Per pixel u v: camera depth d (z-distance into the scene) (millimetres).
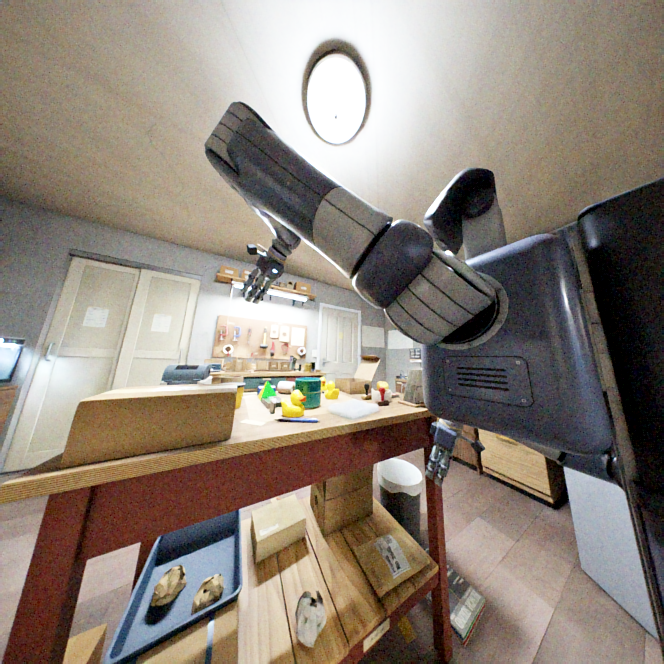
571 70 821
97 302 1850
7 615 685
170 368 644
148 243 2070
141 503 327
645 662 622
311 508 879
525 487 1380
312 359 2868
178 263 2183
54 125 1081
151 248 2077
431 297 187
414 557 657
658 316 188
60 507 278
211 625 456
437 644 630
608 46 757
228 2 688
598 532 831
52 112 1022
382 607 535
